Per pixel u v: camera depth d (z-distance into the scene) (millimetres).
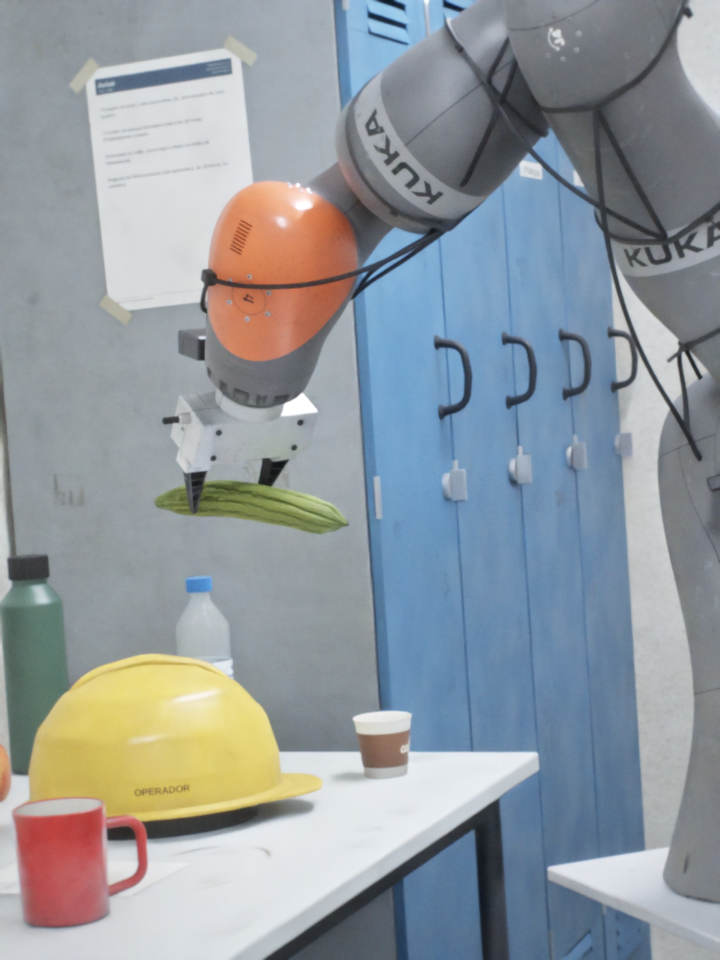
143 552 2805
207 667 2307
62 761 2228
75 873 1884
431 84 1806
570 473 3472
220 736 2233
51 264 2821
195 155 2738
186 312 2759
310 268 1920
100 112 2779
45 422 2840
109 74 2771
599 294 3676
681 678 3790
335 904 1973
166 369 2775
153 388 2783
